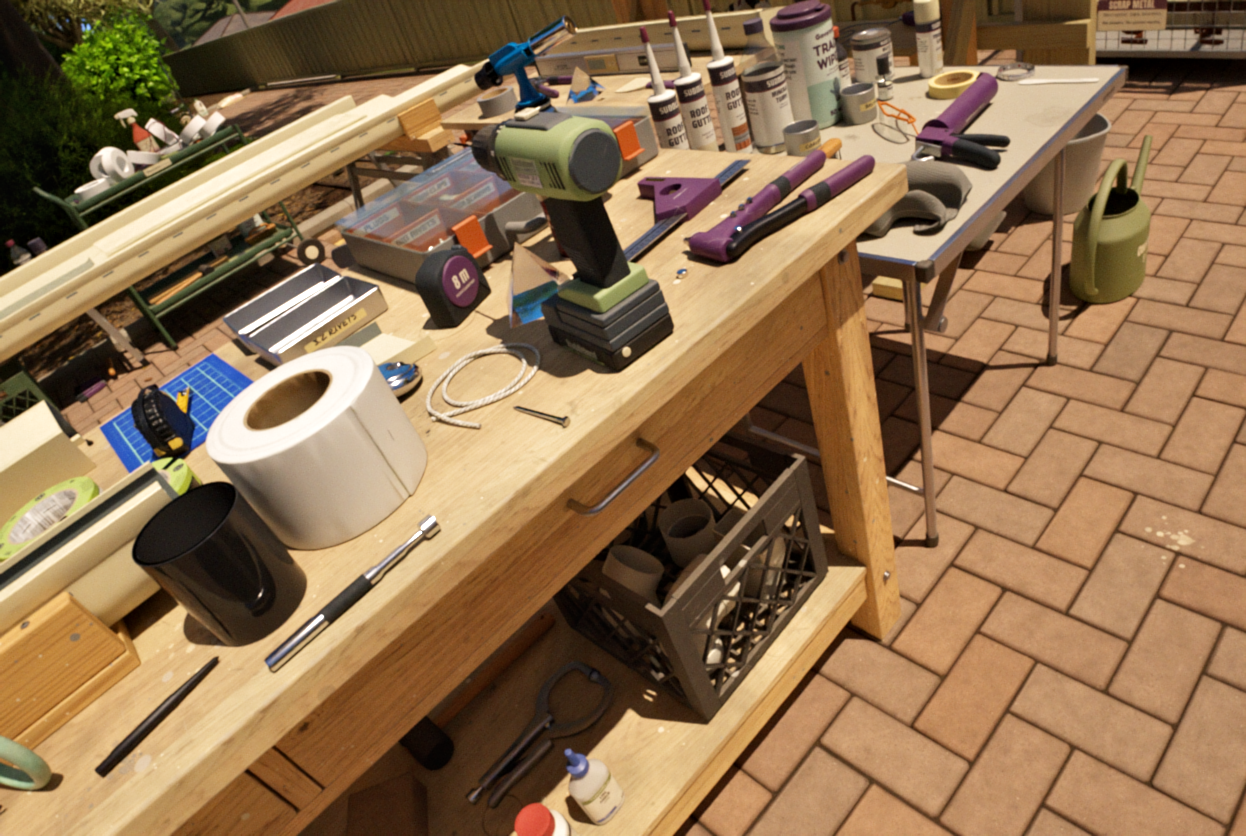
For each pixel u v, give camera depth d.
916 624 1.406
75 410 3.485
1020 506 1.541
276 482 0.585
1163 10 2.735
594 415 0.671
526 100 0.838
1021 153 1.216
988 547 1.488
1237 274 1.886
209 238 2.013
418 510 0.638
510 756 1.165
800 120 1.431
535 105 0.832
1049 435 1.663
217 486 0.570
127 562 0.578
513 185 0.662
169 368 3.520
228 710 0.522
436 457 0.692
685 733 1.134
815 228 0.823
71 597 0.547
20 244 4.391
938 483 1.652
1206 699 1.143
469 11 6.987
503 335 0.837
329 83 9.770
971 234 1.101
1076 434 1.646
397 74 8.536
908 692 1.309
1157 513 1.429
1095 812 1.074
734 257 0.824
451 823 1.124
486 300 0.920
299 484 0.589
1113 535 1.426
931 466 1.392
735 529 1.042
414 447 0.669
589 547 0.793
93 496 0.761
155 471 0.674
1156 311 1.870
